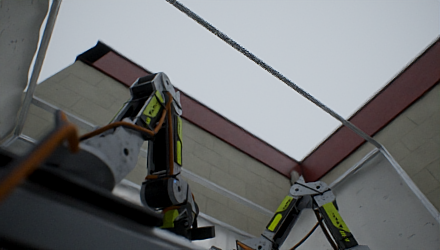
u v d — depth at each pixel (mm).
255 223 2182
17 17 787
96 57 2486
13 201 176
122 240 200
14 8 764
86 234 188
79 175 222
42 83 1883
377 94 3015
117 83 2432
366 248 583
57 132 167
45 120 1675
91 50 2520
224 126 3046
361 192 1230
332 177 2975
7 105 1043
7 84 954
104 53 2621
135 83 563
